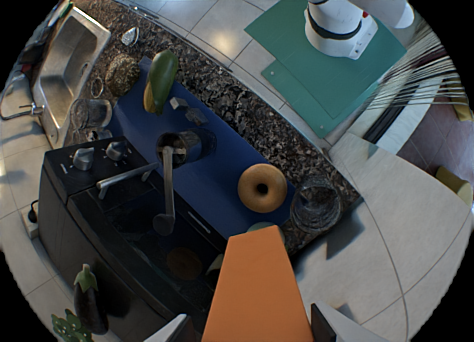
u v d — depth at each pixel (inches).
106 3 19.77
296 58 21.09
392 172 15.05
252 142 18.29
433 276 4.74
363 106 43.84
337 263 13.01
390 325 4.98
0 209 13.61
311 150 16.99
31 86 29.79
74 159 14.01
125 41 19.18
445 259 4.59
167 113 19.99
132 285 11.72
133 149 20.67
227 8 48.82
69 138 25.86
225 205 20.13
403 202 11.00
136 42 19.56
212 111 18.69
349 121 46.90
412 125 40.42
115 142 18.07
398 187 12.74
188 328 3.05
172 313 11.26
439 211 7.02
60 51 28.52
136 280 11.51
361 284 9.17
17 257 12.89
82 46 30.62
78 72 31.87
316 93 21.34
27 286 11.49
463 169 35.51
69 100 31.87
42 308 11.33
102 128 23.14
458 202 5.60
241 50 50.76
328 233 18.03
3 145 18.59
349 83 19.97
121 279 11.98
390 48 17.15
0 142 17.85
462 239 3.89
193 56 18.16
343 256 13.06
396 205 11.57
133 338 14.45
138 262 12.59
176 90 19.19
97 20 20.70
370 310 6.95
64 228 13.20
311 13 14.16
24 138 24.15
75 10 21.83
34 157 24.47
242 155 18.65
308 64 20.87
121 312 13.37
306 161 17.29
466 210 4.53
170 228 14.44
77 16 21.84
